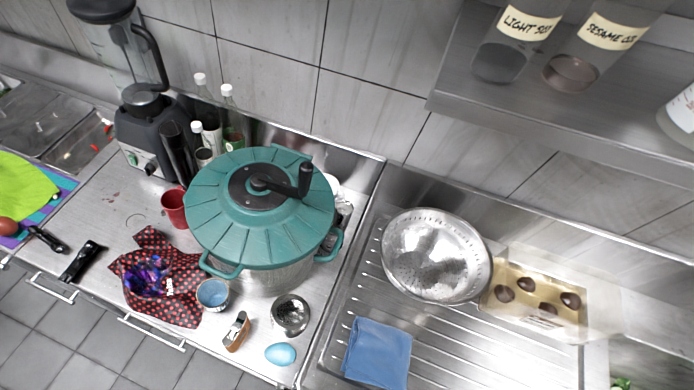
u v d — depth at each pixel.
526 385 0.726
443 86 0.395
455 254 0.829
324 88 0.751
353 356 0.719
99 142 1.086
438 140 0.740
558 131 0.374
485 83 0.401
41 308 1.651
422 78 0.642
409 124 0.737
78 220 0.886
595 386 0.726
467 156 0.744
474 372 0.737
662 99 0.399
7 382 1.478
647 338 0.785
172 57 0.862
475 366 0.742
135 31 0.635
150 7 0.763
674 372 0.826
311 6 0.616
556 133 0.376
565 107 0.384
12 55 1.125
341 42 0.648
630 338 0.789
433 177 0.811
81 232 0.868
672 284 0.778
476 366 0.742
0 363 1.516
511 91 0.396
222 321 0.764
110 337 1.594
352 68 0.683
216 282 0.743
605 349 0.768
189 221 0.588
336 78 0.717
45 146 1.014
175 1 0.724
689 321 0.811
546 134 0.382
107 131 1.106
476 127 0.679
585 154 0.382
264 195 0.567
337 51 0.667
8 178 0.926
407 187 0.872
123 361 1.542
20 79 1.173
